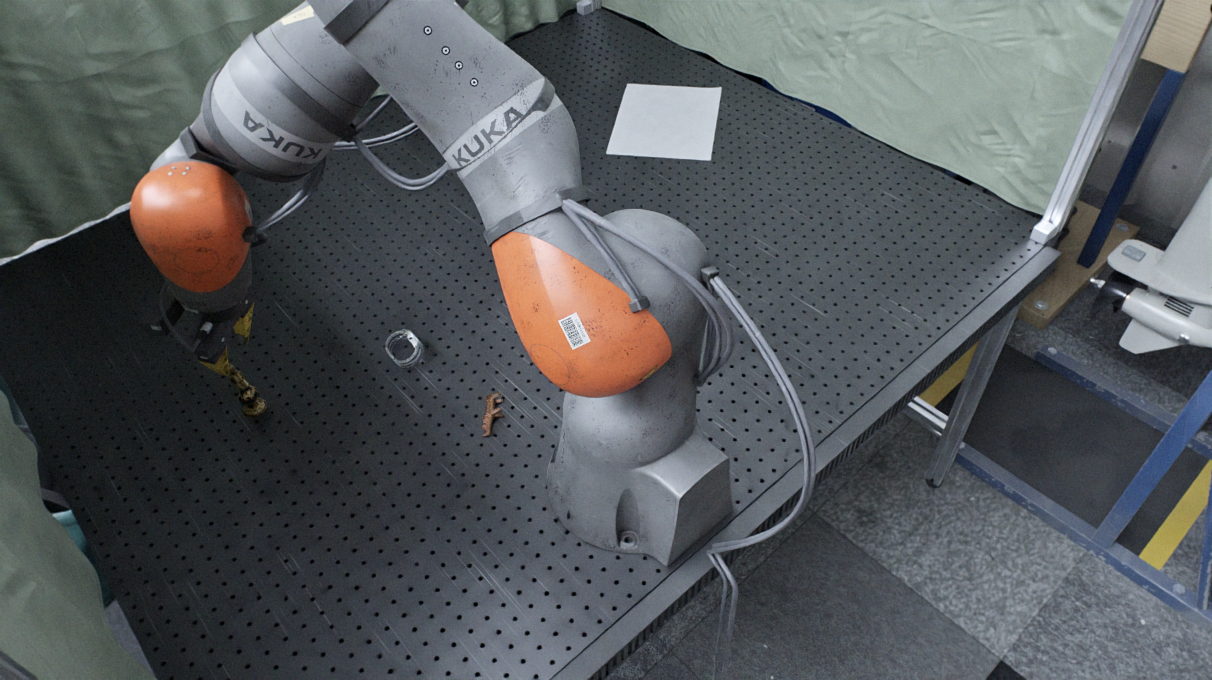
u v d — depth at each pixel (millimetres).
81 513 1201
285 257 1571
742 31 1901
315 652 1047
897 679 1795
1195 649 1815
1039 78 1439
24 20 1428
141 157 1663
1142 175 2658
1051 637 1845
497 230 867
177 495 1215
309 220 1645
